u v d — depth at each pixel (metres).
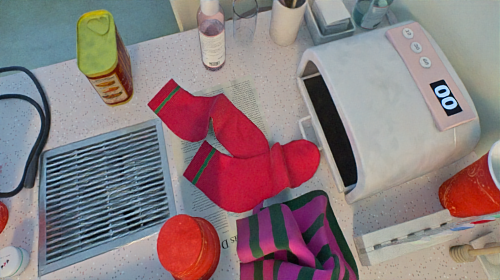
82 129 0.430
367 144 0.339
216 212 0.391
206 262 0.309
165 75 0.472
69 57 1.369
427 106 0.361
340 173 0.405
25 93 0.449
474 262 0.382
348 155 0.416
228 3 0.612
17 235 0.370
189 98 0.454
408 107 0.358
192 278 0.315
